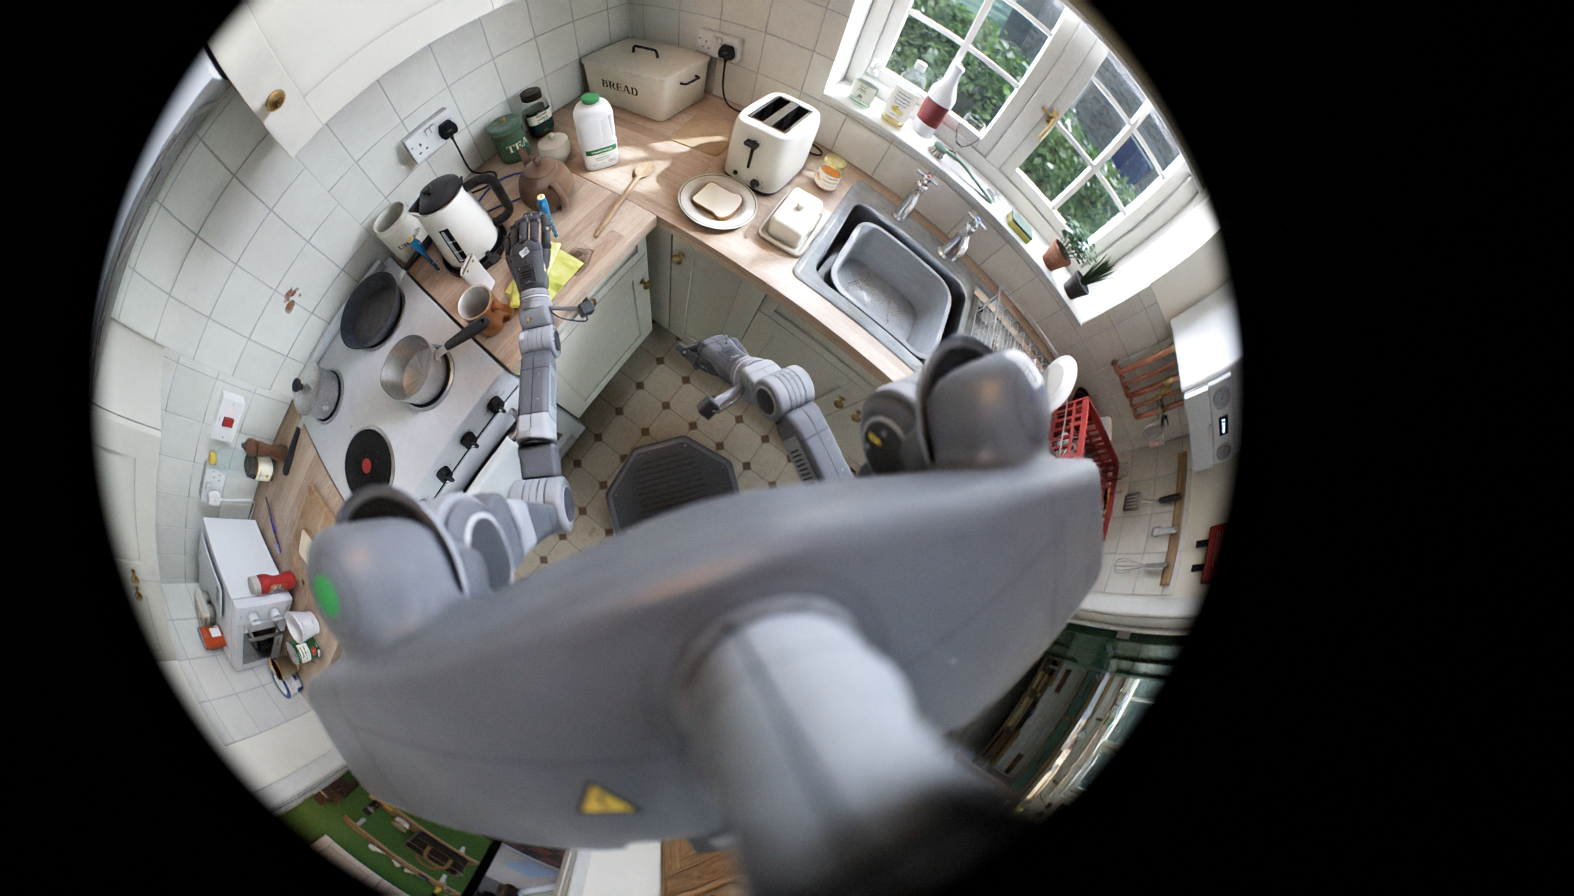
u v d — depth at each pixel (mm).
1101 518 93
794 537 104
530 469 527
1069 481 102
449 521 199
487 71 610
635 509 1258
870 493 127
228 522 423
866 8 448
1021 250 611
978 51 354
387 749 68
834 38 528
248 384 488
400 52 259
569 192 744
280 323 535
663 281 1167
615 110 909
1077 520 95
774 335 989
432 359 616
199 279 232
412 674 85
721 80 868
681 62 757
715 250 769
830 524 106
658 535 136
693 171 831
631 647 92
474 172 812
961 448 159
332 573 109
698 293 1099
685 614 95
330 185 476
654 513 1256
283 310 528
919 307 903
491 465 772
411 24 229
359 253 679
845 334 720
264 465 560
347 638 102
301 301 574
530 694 86
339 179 490
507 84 695
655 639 93
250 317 430
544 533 407
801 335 893
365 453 634
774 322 932
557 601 104
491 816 62
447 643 97
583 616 96
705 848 86
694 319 1284
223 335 360
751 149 689
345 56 187
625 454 1552
